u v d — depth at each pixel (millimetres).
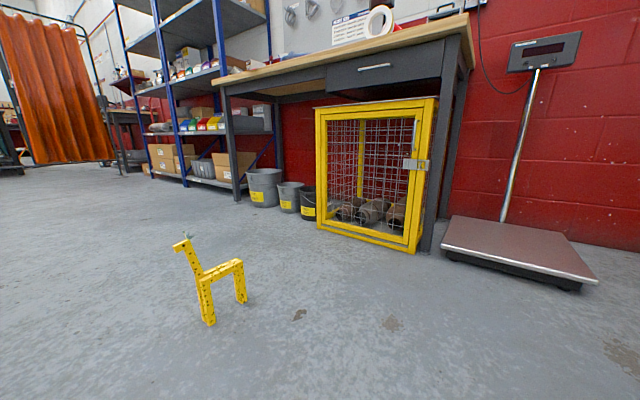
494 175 1265
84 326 647
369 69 973
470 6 1127
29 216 1559
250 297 760
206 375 512
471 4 1123
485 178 1292
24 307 721
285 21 1789
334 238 1195
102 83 4641
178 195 2097
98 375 514
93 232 1289
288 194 1528
